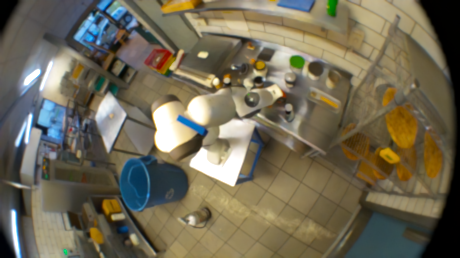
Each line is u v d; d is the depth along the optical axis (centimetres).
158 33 187.1
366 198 92.9
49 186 104.5
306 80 85.0
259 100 57.8
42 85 268.4
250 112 65.4
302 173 146.2
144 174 185.1
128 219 199.3
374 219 65.7
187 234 178.2
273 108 90.1
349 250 71.4
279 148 165.0
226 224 163.3
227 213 167.3
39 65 153.3
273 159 164.5
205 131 41.6
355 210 103.2
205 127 43.1
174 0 86.6
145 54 370.0
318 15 37.5
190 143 39.1
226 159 100.9
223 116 44.4
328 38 59.1
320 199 128.6
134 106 270.6
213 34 127.1
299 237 124.2
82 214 151.1
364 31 35.5
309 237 119.1
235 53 114.3
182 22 143.6
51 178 111.7
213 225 169.0
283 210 142.9
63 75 350.8
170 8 79.3
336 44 58.2
